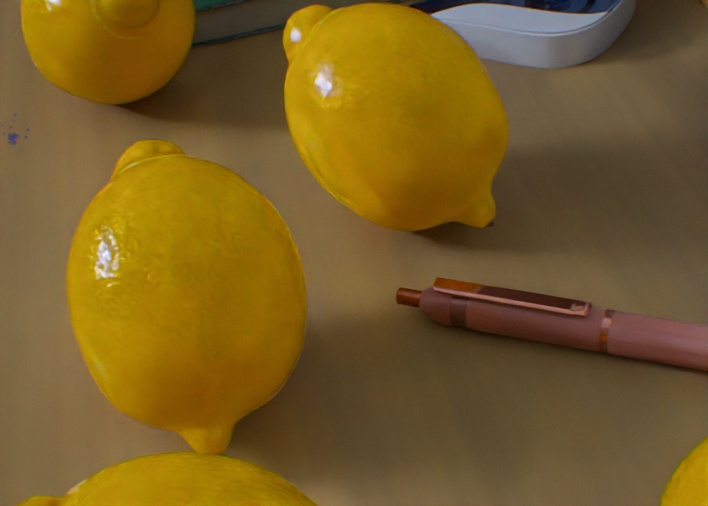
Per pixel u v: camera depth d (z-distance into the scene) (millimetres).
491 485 318
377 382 352
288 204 425
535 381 345
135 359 310
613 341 342
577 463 321
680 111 439
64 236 426
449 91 368
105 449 345
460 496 317
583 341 346
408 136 365
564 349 354
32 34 454
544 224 399
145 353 309
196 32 518
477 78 376
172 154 339
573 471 319
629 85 457
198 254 310
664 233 388
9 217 439
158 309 307
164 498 237
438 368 354
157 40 448
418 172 368
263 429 343
